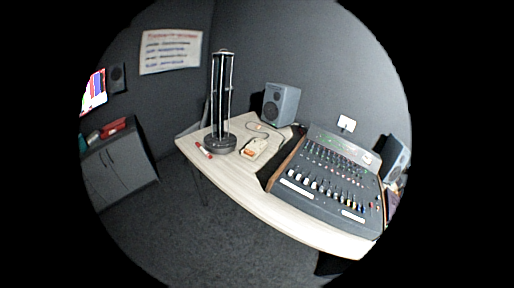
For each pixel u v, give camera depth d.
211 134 0.598
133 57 0.597
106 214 0.423
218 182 0.397
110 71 0.403
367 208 0.207
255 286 0.355
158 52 0.794
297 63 0.752
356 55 0.408
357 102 0.563
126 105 0.783
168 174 1.222
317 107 0.802
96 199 0.340
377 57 0.274
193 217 0.859
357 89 0.526
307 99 0.831
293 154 0.453
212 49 1.214
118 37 0.284
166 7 0.453
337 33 0.412
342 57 0.498
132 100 0.825
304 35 0.592
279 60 0.831
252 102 1.186
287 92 0.660
